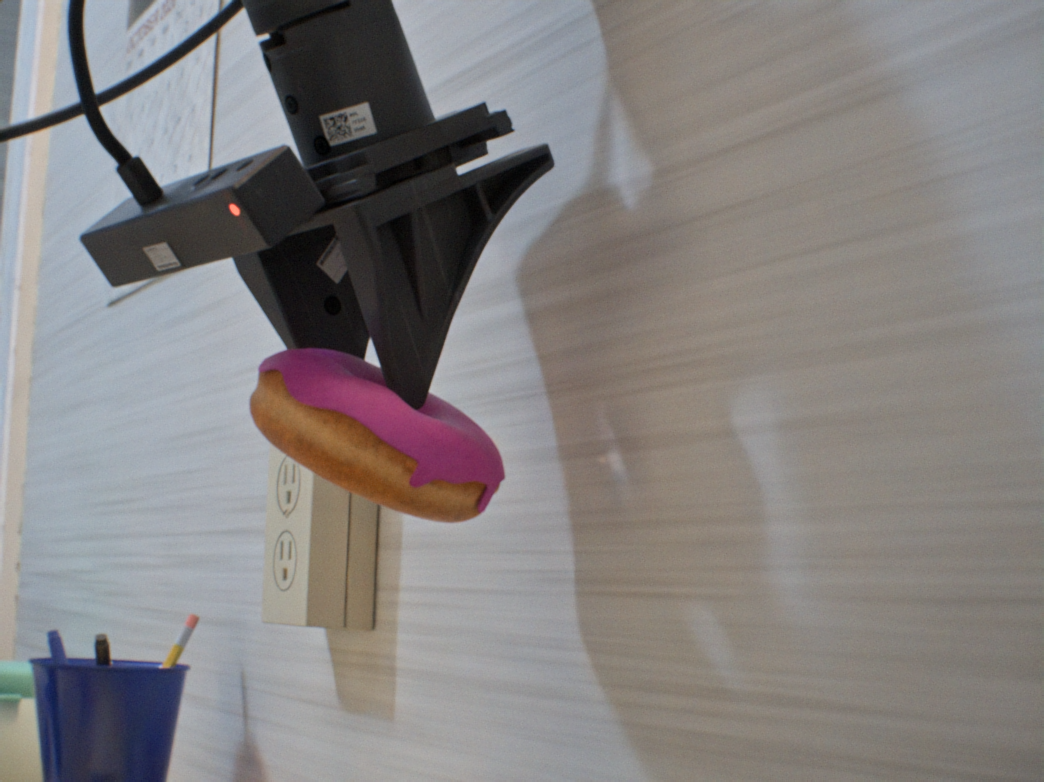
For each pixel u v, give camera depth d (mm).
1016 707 479
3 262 1821
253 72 1155
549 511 734
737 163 629
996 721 486
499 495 777
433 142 702
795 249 593
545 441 743
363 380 654
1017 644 482
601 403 703
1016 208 497
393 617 870
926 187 534
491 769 761
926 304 530
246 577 1078
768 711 584
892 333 543
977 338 508
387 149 687
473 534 797
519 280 777
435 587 829
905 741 520
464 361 821
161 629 1238
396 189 673
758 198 616
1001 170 504
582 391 718
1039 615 475
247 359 1111
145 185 675
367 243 668
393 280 692
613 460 690
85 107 666
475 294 817
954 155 523
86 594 1448
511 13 808
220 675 1109
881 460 543
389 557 881
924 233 533
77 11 682
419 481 643
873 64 562
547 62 771
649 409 670
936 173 530
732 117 635
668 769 635
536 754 726
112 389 1423
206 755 1123
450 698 804
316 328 735
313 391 649
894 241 546
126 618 1326
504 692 756
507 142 800
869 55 565
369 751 883
